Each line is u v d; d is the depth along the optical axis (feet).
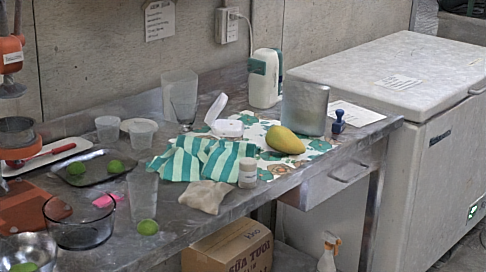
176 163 5.730
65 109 6.306
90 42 6.307
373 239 7.777
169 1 6.936
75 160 5.793
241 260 7.533
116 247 4.632
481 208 10.268
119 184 5.493
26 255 4.396
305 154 6.173
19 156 4.638
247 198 5.355
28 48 5.810
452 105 8.208
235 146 6.082
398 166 7.819
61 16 5.977
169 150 6.126
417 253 8.652
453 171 8.821
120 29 6.543
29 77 5.902
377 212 7.643
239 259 7.494
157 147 6.196
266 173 5.779
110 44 6.501
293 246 9.317
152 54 6.971
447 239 9.452
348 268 8.765
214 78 7.647
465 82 8.352
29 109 5.997
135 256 4.539
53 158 5.874
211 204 5.151
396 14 10.936
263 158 6.058
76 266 4.406
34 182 5.468
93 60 6.396
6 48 4.411
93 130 6.474
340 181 6.424
